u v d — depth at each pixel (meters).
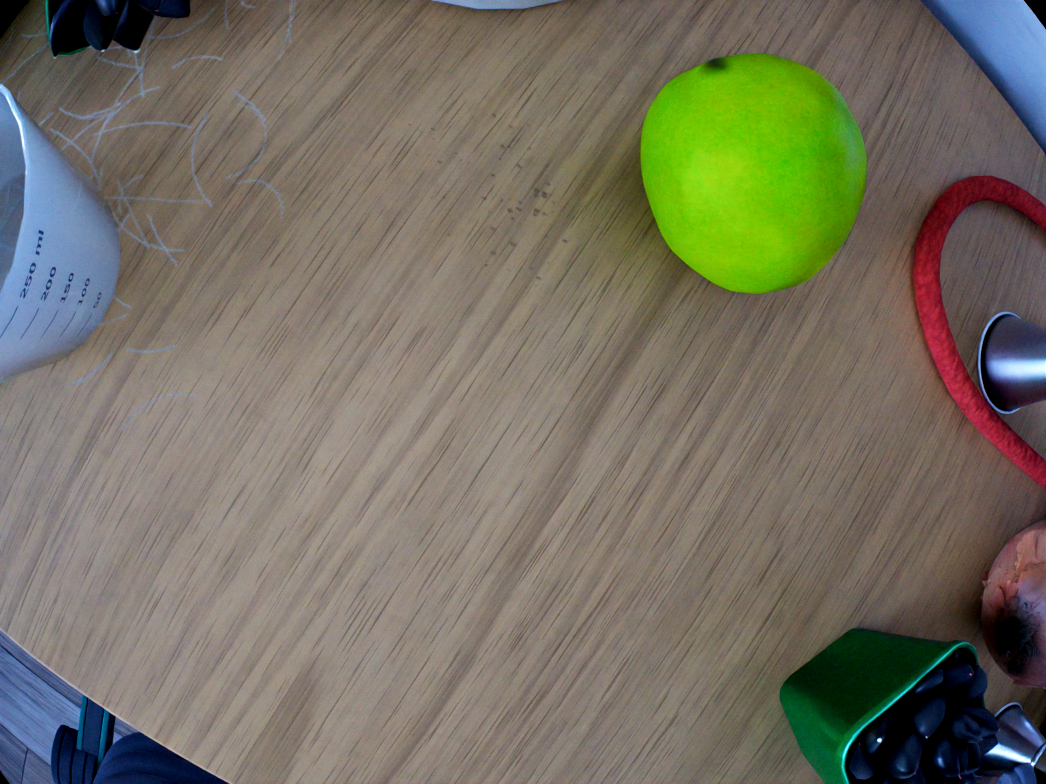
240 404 0.209
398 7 0.213
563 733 0.241
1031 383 0.256
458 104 0.220
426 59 0.216
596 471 0.237
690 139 0.183
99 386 0.198
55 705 0.905
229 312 0.207
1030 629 0.235
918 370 0.269
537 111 0.226
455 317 0.224
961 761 0.194
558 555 0.236
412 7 0.214
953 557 0.280
